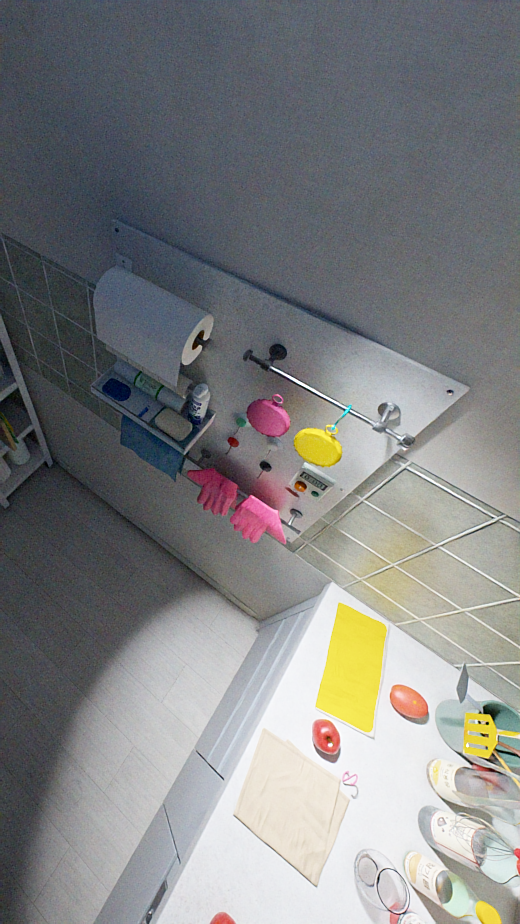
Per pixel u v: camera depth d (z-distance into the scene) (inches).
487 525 28.04
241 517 44.72
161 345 29.15
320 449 30.02
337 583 47.11
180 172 25.09
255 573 61.10
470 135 16.02
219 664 71.60
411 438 24.64
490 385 21.77
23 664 71.06
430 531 31.86
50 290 44.49
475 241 18.12
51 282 43.25
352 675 41.91
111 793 61.93
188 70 20.97
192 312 27.87
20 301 50.91
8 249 44.41
